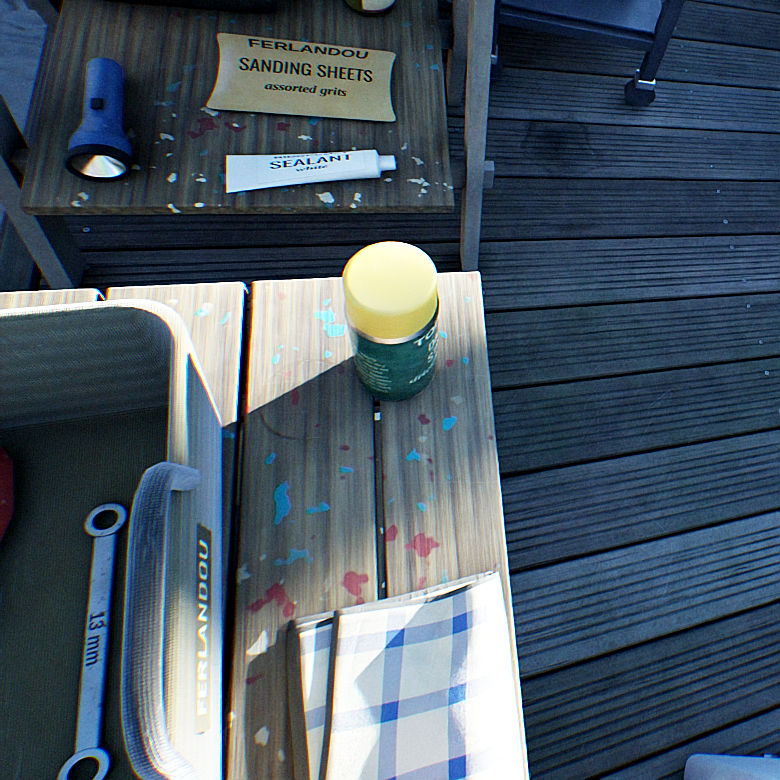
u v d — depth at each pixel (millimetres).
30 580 474
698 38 1805
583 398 1227
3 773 429
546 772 955
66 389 488
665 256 1439
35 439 510
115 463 521
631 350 1308
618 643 1064
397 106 1054
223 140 926
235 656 504
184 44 968
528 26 1349
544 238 1352
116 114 857
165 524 333
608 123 1553
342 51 1055
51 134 847
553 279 1313
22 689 449
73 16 926
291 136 966
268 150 943
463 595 550
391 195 982
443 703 515
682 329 1373
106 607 478
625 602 1096
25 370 455
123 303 437
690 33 1802
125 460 525
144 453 531
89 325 438
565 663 1025
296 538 551
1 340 424
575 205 1412
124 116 890
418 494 600
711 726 1061
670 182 1538
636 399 1265
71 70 892
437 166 1033
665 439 1250
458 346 673
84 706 451
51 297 563
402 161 1014
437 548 586
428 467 613
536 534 1092
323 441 590
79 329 439
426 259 508
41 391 480
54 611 471
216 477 522
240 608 518
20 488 494
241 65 976
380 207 973
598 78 1601
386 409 622
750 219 1579
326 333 632
